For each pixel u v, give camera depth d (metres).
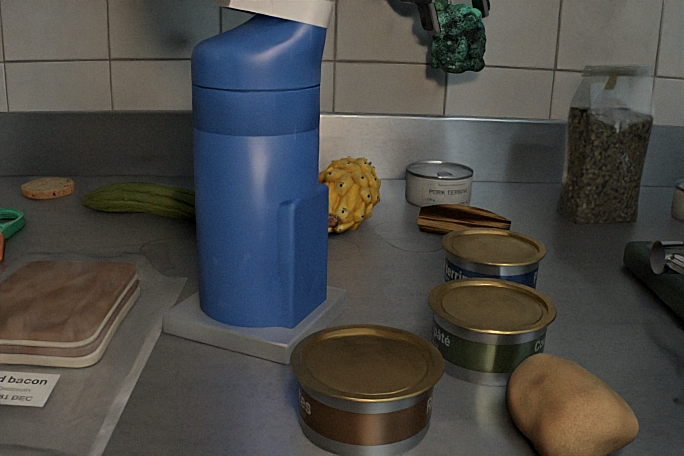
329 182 0.765
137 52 0.931
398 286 0.641
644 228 0.821
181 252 0.704
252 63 0.454
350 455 0.403
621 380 0.492
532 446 0.418
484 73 0.962
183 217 0.786
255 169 0.479
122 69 0.938
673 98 0.983
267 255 0.502
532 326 0.471
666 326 0.575
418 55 0.950
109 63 0.937
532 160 0.985
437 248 0.736
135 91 0.949
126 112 0.939
